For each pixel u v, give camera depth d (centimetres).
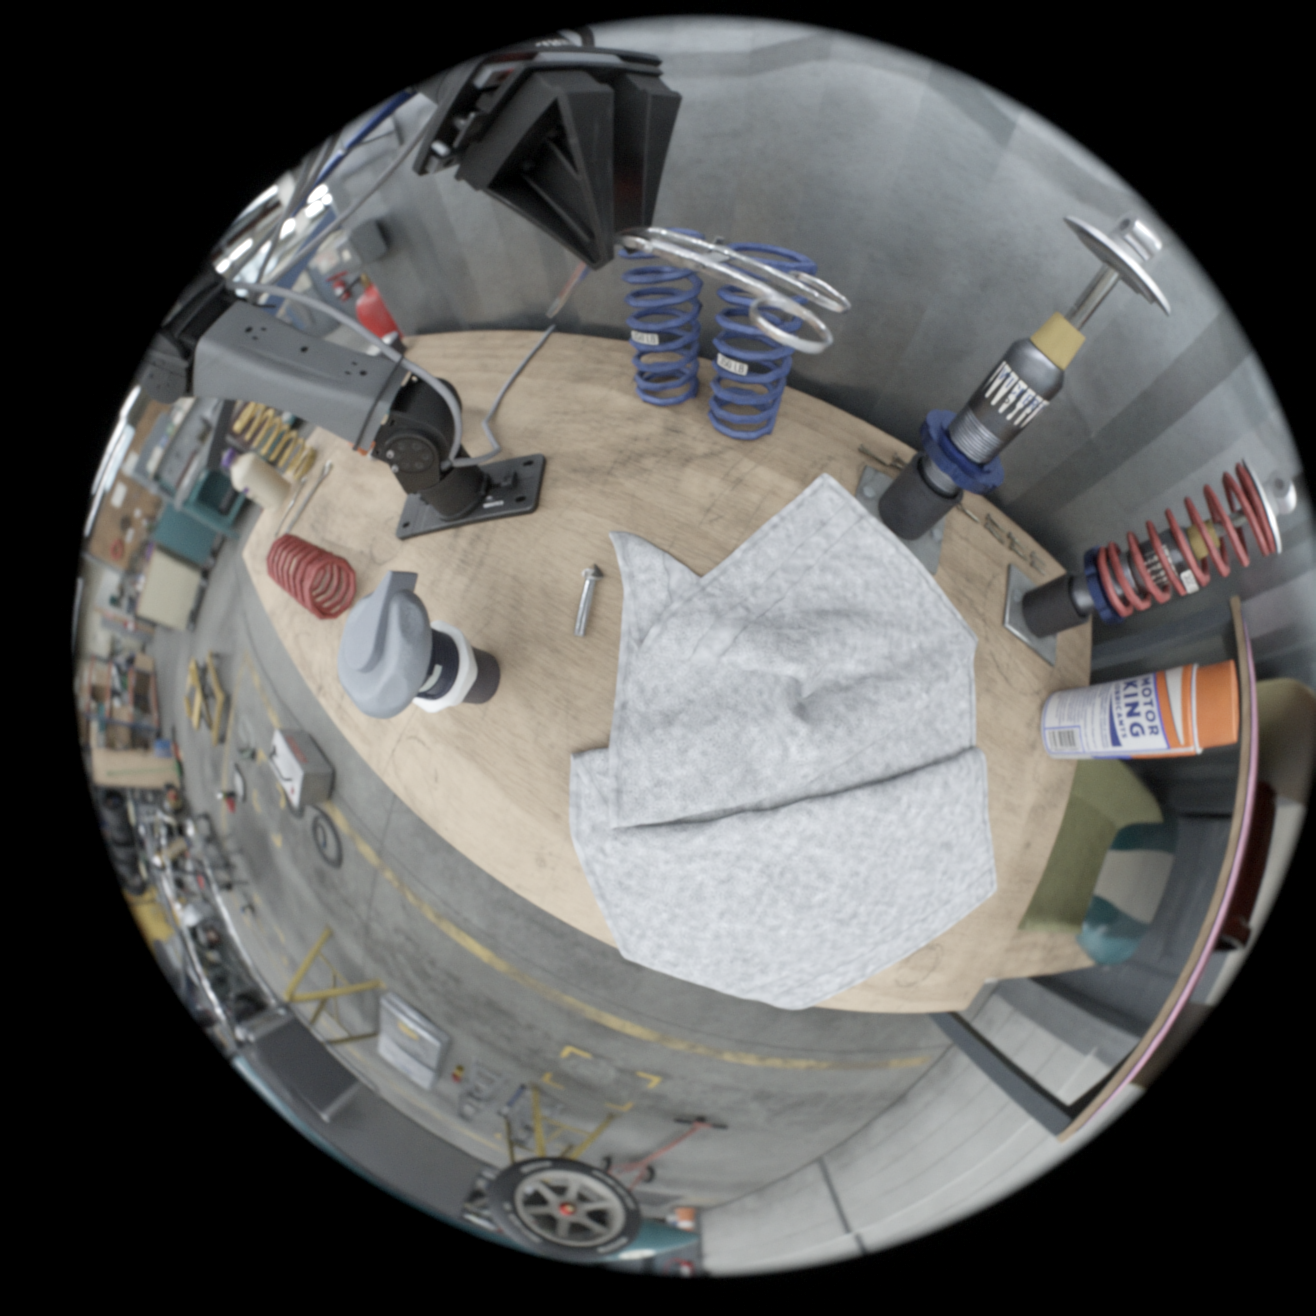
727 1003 88.1
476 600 28.8
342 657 14.1
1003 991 76.0
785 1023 85.3
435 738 26.0
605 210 6.5
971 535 32.6
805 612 28.4
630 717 26.3
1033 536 37.0
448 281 29.3
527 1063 71.8
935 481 23.4
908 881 24.3
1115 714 17.6
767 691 27.0
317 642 27.0
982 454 18.3
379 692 13.9
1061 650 30.2
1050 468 25.1
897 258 16.2
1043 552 33.2
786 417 34.7
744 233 20.3
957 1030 21.9
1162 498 14.6
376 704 13.9
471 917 91.1
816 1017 85.8
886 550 30.2
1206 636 12.7
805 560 30.2
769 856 24.7
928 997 21.0
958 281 15.5
